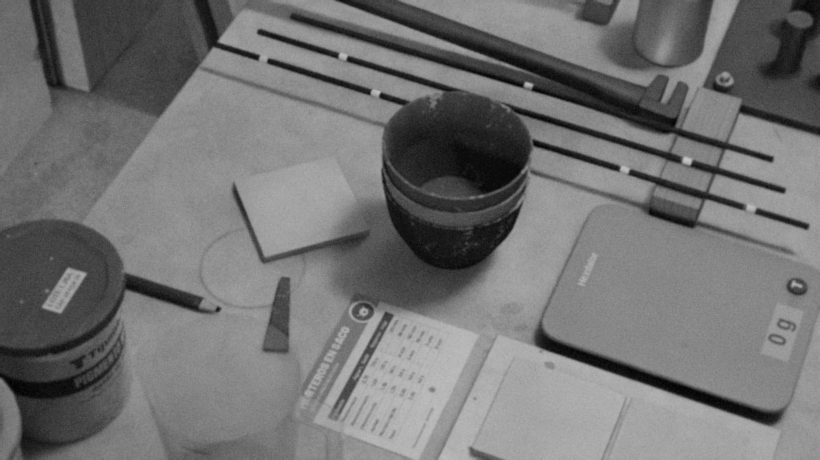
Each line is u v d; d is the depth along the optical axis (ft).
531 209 4.686
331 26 5.052
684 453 4.040
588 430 4.080
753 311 4.369
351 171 4.773
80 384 3.922
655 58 5.117
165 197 4.681
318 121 4.914
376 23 5.233
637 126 4.935
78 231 3.974
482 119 4.471
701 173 4.677
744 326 4.333
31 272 3.890
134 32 8.540
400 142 4.436
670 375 4.214
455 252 4.355
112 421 4.136
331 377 4.249
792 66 5.022
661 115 4.869
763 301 4.395
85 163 7.925
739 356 4.263
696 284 4.430
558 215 4.673
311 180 4.706
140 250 4.539
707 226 4.659
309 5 5.286
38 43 8.094
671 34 5.021
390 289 4.465
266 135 4.867
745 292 4.415
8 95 7.684
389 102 4.980
